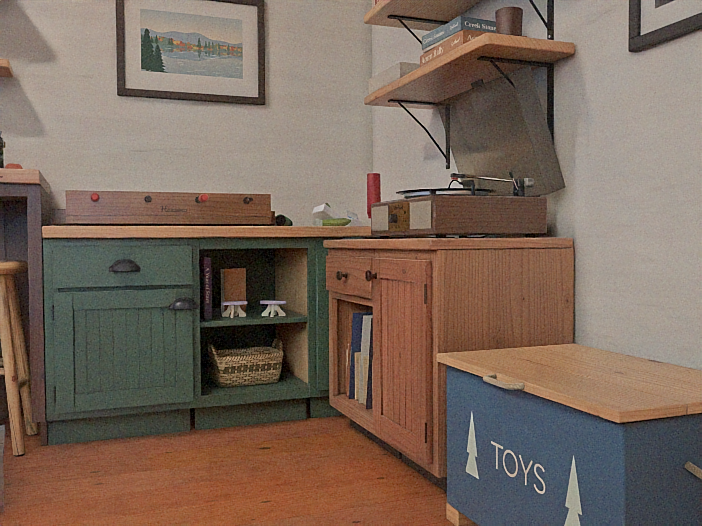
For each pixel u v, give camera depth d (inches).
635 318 66.55
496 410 57.79
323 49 123.60
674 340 62.14
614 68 68.64
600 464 46.02
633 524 44.40
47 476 79.17
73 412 89.54
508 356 63.99
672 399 46.48
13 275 93.12
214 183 117.23
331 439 93.20
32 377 87.69
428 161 106.58
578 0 73.49
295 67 121.82
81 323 89.13
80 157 109.54
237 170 118.58
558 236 77.29
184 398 93.84
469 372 61.83
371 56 126.95
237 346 118.47
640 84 65.44
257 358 101.99
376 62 125.09
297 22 121.75
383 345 79.66
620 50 67.82
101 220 90.18
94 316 89.68
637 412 43.78
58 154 108.38
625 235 67.61
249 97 118.16
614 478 44.81
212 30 116.06
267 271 120.04
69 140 108.90
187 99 114.57
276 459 84.79
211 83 116.22
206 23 115.68
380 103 99.37
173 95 113.62
